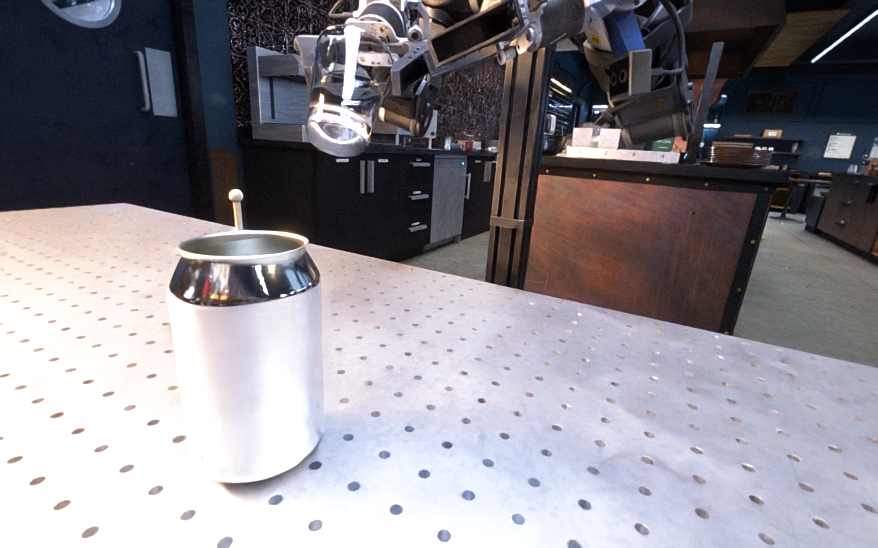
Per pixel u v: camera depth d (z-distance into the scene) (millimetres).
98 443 217
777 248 4880
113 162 2035
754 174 1381
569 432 249
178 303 167
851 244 4827
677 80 479
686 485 214
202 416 180
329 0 2887
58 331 331
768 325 2464
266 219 2557
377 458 219
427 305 435
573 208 1725
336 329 368
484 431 245
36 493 186
